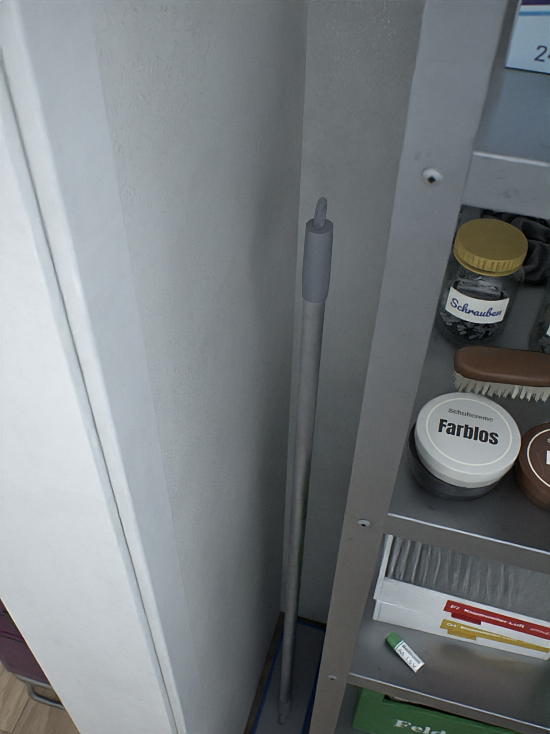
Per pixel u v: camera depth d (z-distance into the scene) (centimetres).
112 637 67.2
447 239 36.8
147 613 62.7
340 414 116.9
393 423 47.9
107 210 36.5
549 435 58.4
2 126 28.8
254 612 131.1
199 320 60.3
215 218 58.6
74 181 32.7
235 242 65.9
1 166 30.3
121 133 39.1
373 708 104.5
